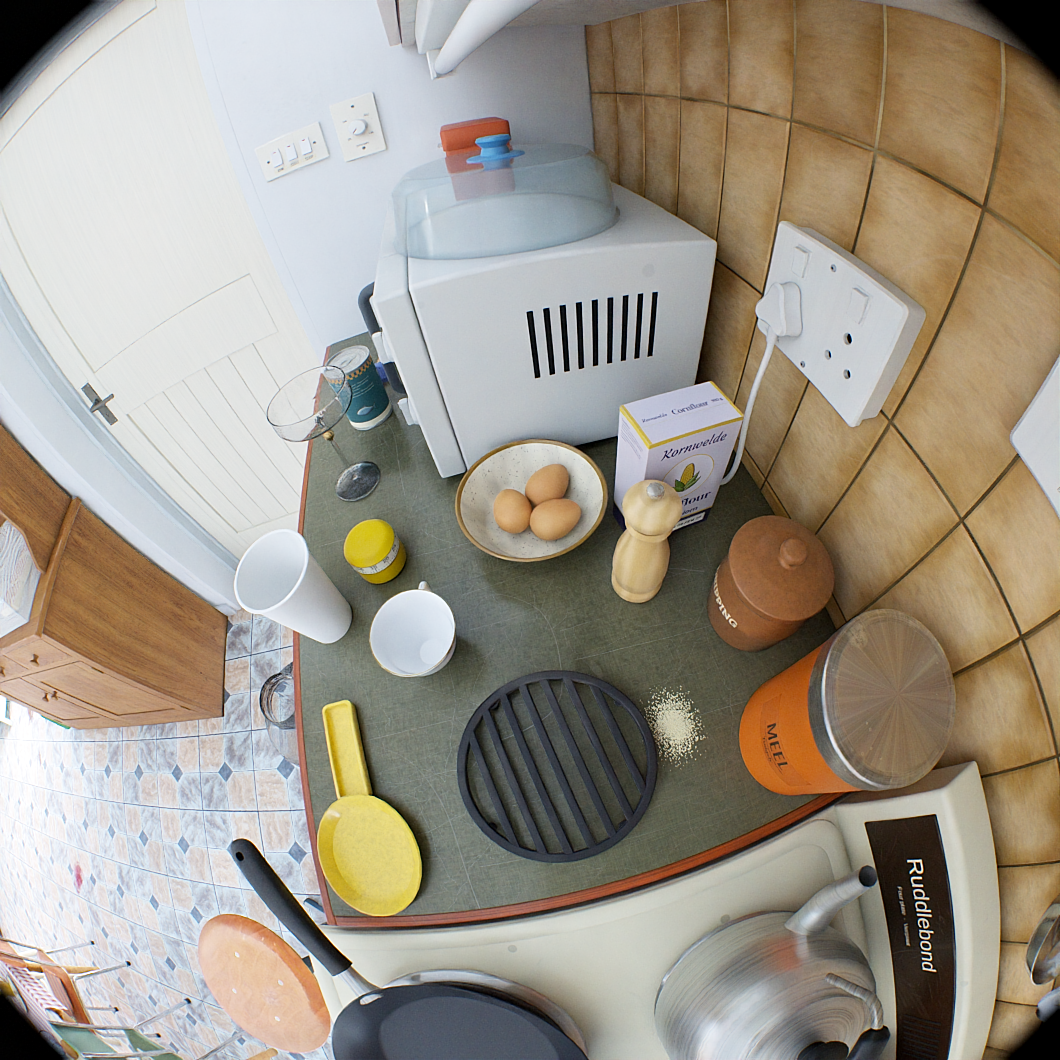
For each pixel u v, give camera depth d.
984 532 0.192
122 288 0.594
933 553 0.248
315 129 0.421
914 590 0.276
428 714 0.402
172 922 0.797
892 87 0.094
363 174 0.528
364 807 0.350
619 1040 0.207
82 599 0.758
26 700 0.859
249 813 1.092
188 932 0.788
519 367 0.422
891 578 0.304
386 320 0.341
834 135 0.175
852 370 0.258
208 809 1.088
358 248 0.646
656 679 0.399
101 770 1.125
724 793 0.333
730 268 0.404
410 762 0.377
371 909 0.287
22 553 0.589
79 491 0.789
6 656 0.586
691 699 0.384
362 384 0.562
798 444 0.401
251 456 1.186
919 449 0.242
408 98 0.429
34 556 0.601
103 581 0.861
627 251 0.334
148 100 0.259
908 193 0.149
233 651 1.424
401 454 0.589
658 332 0.419
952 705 0.192
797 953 0.175
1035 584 0.148
